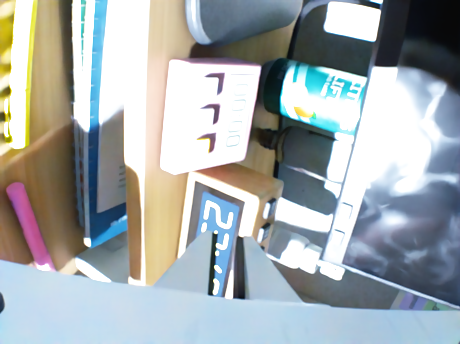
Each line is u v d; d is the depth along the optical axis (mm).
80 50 269
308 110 310
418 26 198
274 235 381
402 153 234
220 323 57
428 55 202
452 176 221
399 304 422
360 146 248
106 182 324
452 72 198
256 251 117
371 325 59
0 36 229
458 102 203
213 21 233
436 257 247
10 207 284
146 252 283
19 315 51
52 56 271
